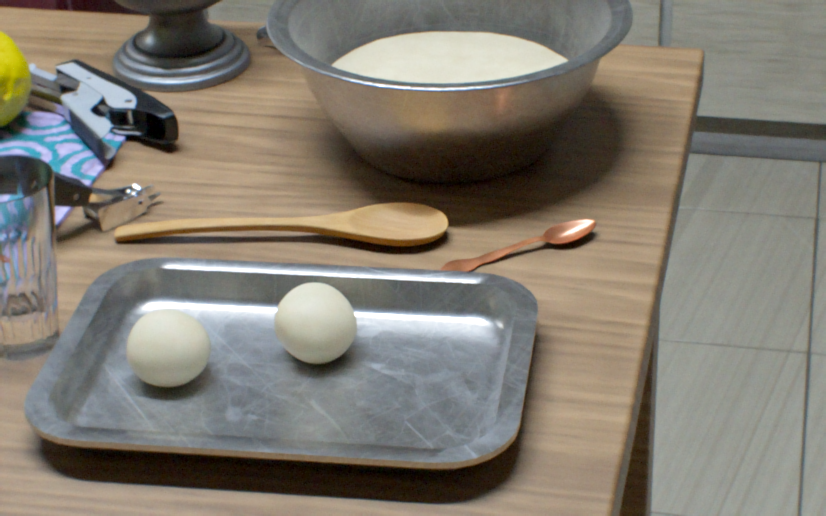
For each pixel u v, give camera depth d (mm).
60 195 1220
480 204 1269
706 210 2998
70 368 1069
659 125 1368
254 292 1155
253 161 1336
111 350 1117
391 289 1141
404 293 1140
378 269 1149
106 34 1548
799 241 2897
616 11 1299
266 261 1209
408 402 1061
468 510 975
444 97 1214
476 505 978
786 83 3028
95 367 1097
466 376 1083
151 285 1161
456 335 1122
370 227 1231
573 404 1057
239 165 1331
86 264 1213
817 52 2990
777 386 2549
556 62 1365
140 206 1265
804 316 2705
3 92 1347
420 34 1411
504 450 1020
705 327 2686
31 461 1024
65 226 1259
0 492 1000
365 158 1312
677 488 2356
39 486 1004
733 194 3037
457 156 1259
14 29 1564
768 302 2742
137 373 1071
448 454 978
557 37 1380
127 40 1496
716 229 2937
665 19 3040
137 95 1371
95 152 1347
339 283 1145
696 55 1476
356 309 1146
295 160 1335
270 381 1084
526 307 1105
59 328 1145
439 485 994
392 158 1278
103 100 1380
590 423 1040
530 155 1295
